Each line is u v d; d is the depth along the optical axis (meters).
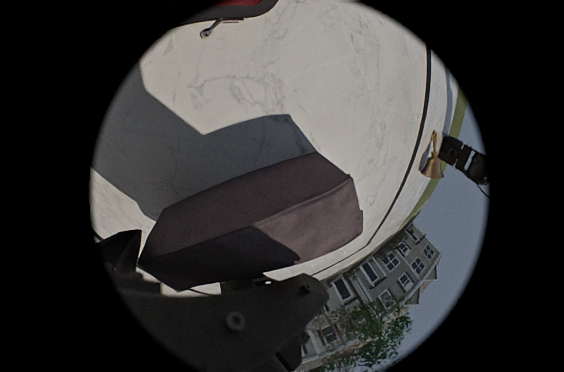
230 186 0.066
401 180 0.176
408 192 0.241
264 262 0.058
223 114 0.054
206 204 0.056
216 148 0.064
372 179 0.135
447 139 0.166
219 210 0.052
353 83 0.061
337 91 0.064
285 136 0.074
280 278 0.258
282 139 0.075
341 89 0.063
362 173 0.121
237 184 0.067
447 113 0.118
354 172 0.116
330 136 0.084
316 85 0.059
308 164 0.069
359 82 0.061
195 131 0.053
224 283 0.067
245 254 0.051
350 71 0.055
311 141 0.082
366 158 0.110
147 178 0.052
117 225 0.051
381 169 0.130
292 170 0.066
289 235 0.051
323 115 0.072
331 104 0.069
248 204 0.051
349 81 0.060
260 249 0.052
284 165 0.074
